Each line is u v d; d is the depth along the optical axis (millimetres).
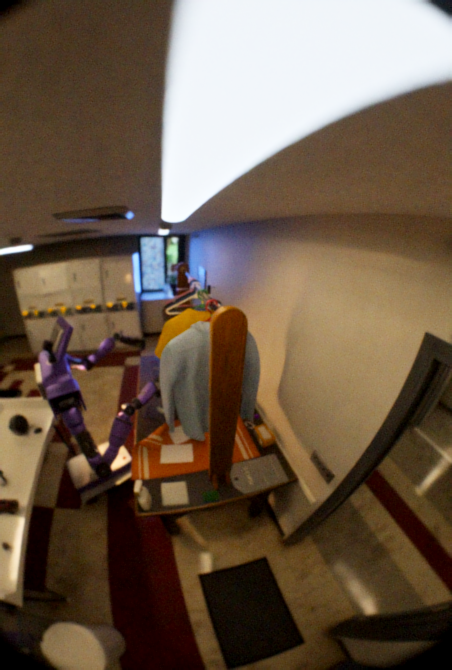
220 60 59
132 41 63
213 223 2049
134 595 755
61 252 4197
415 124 111
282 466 1251
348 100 75
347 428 824
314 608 648
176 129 152
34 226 976
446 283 403
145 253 5046
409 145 156
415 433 2217
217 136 151
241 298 2038
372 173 294
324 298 964
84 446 1062
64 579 684
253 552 1212
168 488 1068
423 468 1655
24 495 796
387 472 1775
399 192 338
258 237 1571
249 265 1790
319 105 87
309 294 1074
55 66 61
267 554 1184
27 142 161
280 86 74
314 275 1017
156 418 1635
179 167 251
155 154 323
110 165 346
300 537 1170
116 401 2955
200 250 3805
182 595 826
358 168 293
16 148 162
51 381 1074
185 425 1184
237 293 2132
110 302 4007
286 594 815
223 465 1092
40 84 73
